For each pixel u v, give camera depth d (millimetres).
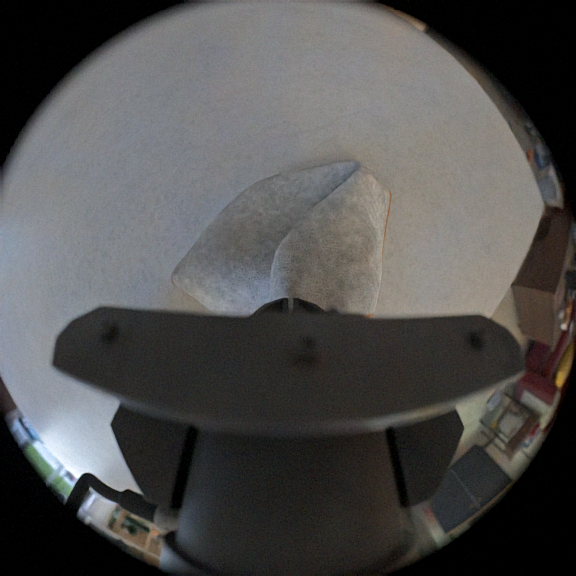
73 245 160
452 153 146
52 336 178
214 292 140
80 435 213
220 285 136
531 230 156
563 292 453
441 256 165
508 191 149
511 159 138
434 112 137
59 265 163
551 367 592
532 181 140
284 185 141
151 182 153
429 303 172
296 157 152
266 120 146
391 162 151
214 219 147
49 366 188
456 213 158
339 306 114
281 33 119
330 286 115
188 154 150
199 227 161
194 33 113
